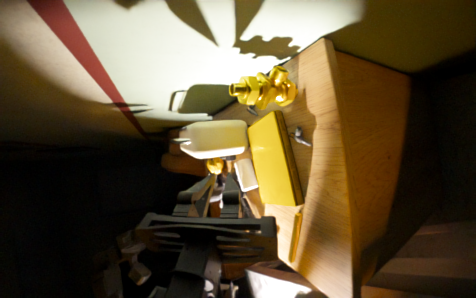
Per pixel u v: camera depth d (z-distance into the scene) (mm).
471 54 288
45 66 201
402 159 317
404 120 339
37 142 770
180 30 186
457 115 405
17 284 1517
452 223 351
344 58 255
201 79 336
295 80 277
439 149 448
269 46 241
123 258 406
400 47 257
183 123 815
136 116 558
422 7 165
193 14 164
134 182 3286
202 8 157
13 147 717
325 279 244
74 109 389
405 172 319
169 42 205
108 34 170
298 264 302
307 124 264
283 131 302
